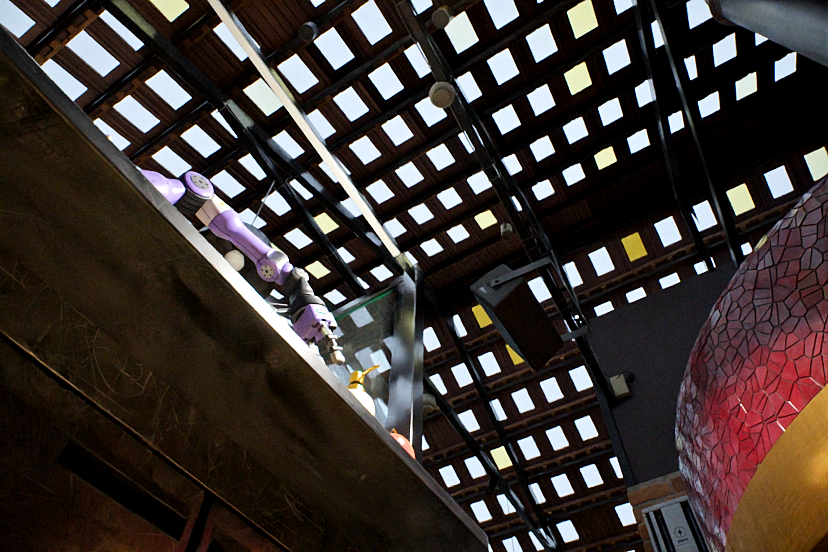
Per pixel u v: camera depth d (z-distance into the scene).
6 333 0.587
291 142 3.379
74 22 2.562
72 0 2.489
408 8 2.602
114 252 0.627
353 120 3.311
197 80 2.751
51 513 0.549
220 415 0.773
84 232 0.613
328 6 2.722
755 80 3.656
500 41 3.006
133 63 2.765
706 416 1.424
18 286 0.621
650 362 3.999
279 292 4.569
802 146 4.052
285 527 0.817
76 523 0.565
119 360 0.693
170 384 0.741
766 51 3.443
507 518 5.304
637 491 3.247
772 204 4.218
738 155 4.249
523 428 5.055
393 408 1.428
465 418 5.241
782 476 1.123
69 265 0.637
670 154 3.832
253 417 0.774
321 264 4.387
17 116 0.541
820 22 1.763
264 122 3.202
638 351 4.126
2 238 0.619
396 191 3.868
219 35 2.768
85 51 2.709
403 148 3.554
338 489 0.861
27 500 0.535
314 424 0.780
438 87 2.740
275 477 0.843
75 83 2.823
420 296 1.764
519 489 5.203
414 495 0.866
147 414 0.695
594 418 4.887
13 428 0.552
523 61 3.181
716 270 4.265
